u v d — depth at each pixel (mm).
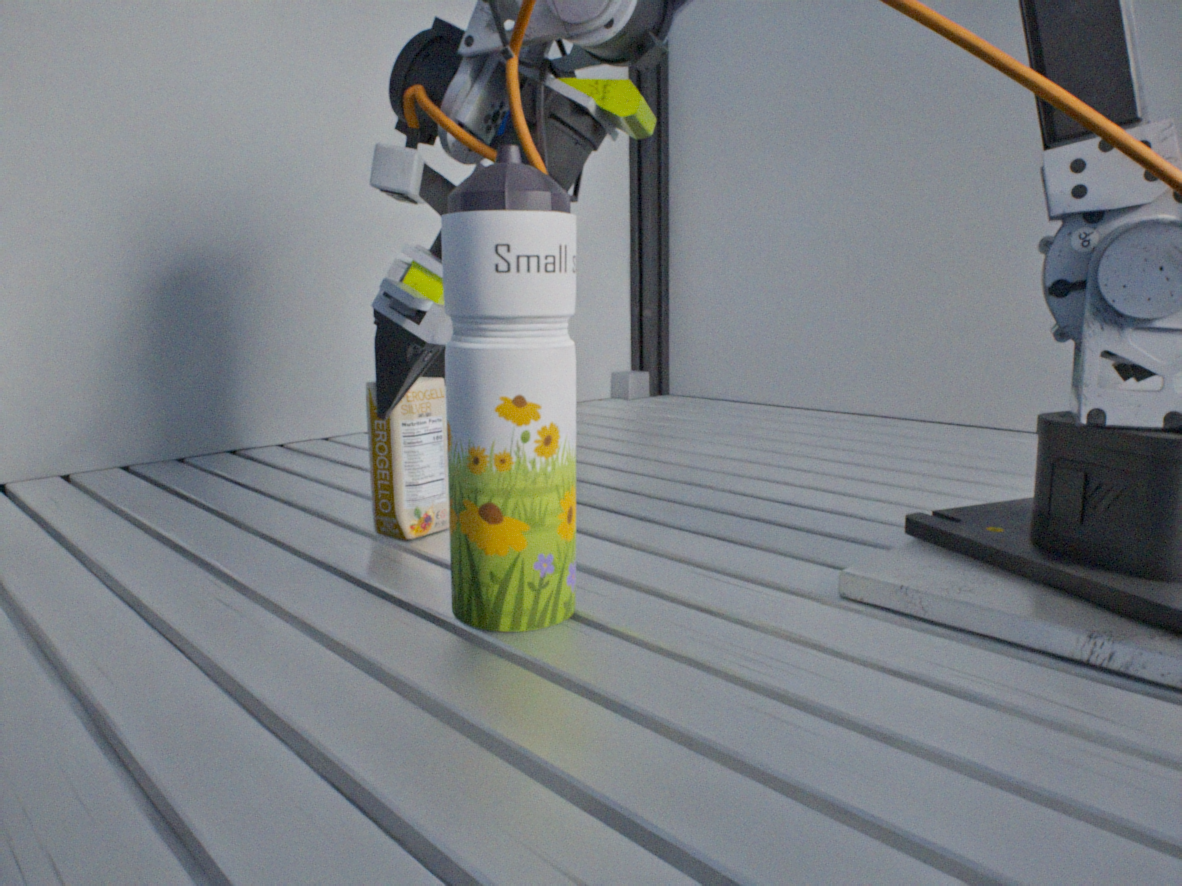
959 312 943
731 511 625
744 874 242
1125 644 352
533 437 400
